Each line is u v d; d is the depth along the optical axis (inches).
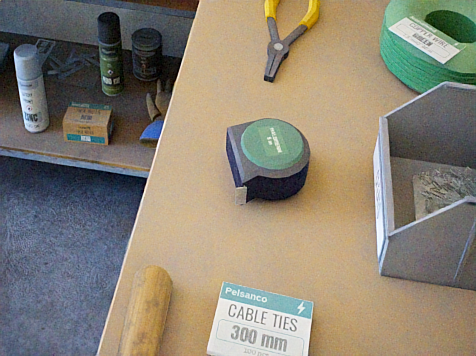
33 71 64.51
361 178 23.50
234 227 21.51
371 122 25.69
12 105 71.28
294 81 27.16
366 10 31.40
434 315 19.69
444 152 23.77
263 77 27.20
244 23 29.88
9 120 69.60
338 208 22.42
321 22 30.39
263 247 21.02
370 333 19.11
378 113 26.10
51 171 76.49
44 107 67.63
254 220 21.78
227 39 28.91
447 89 22.27
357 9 31.41
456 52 25.80
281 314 18.84
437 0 28.70
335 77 27.55
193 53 28.01
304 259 20.81
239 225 21.59
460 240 19.26
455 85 22.08
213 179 22.95
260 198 22.49
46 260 67.76
